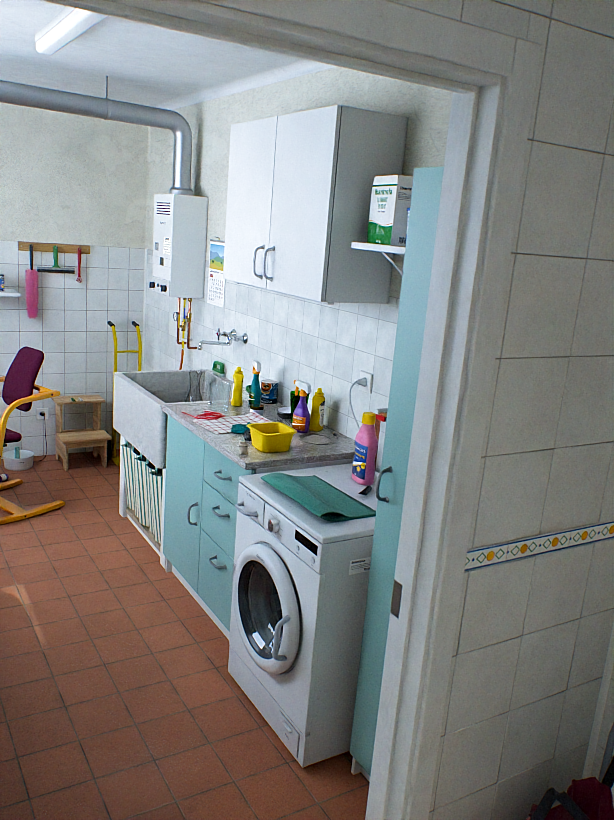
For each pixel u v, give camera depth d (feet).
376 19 3.570
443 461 4.691
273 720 8.560
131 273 17.564
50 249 16.444
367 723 7.649
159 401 11.847
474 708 5.414
